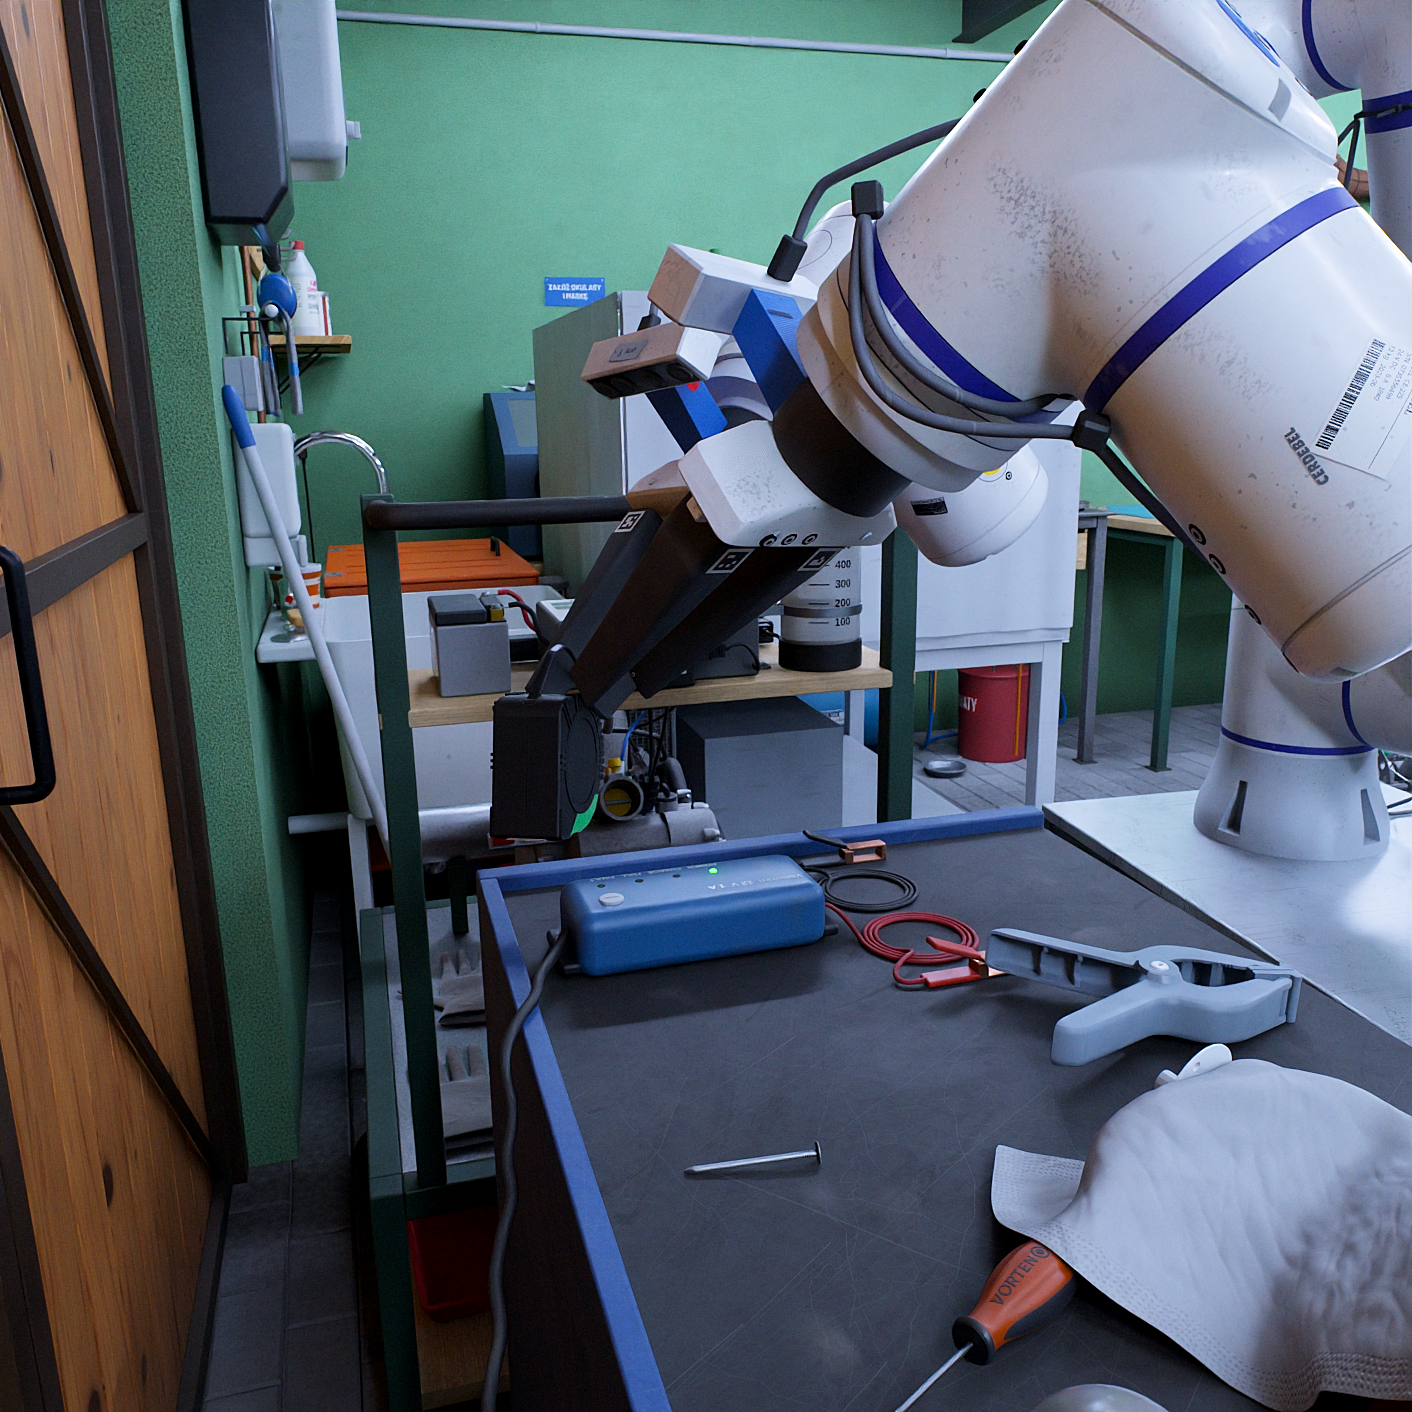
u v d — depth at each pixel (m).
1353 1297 0.431
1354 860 1.285
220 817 1.945
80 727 1.333
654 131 3.980
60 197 1.464
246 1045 2.042
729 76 4.005
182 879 1.864
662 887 0.808
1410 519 0.349
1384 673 1.172
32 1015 1.065
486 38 3.781
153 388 1.777
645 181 4.008
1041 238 0.390
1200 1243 0.494
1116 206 0.374
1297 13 0.986
